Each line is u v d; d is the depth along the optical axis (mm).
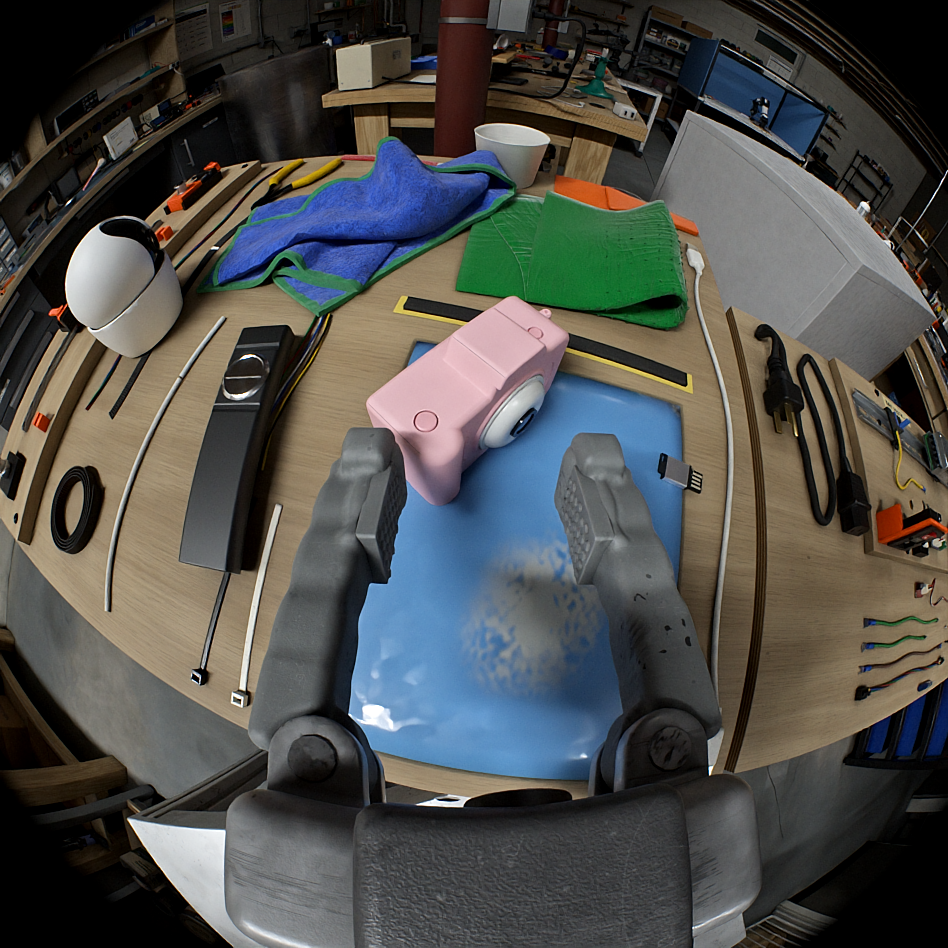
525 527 182
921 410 1039
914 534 151
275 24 934
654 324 241
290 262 225
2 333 363
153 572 156
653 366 226
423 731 144
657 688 64
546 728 148
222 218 274
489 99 501
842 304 457
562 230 261
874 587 186
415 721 146
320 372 209
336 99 499
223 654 148
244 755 756
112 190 608
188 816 168
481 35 289
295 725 53
